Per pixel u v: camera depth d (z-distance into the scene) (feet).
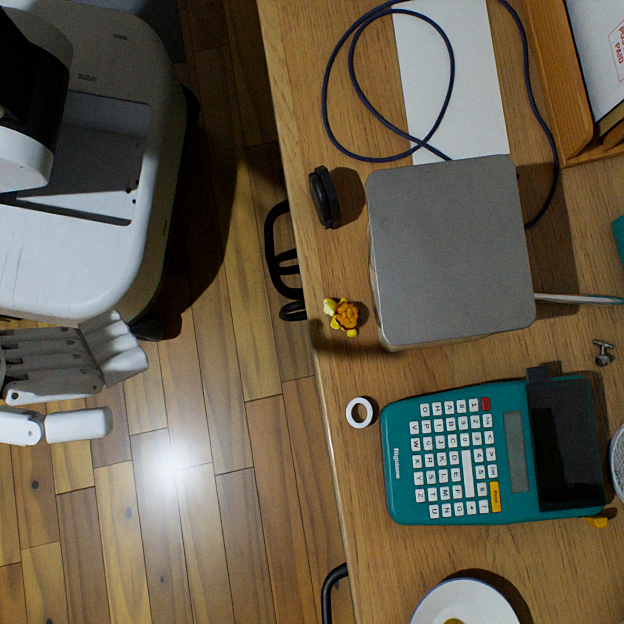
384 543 1.898
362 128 2.063
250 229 4.918
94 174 4.224
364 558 1.892
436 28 2.092
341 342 1.974
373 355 1.969
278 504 4.656
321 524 4.639
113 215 4.189
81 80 3.750
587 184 2.044
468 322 1.606
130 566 4.593
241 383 4.766
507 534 1.903
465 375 1.963
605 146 1.995
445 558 1.893
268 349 4.800
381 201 1.645
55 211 4.190
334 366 1.964
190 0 5.158
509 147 2.058
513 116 2.072
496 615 1.827
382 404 1.950
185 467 4.685
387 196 1.647
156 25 5.107
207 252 4.893
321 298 1.991
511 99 2.079
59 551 4.603
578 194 2.039
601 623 1.873
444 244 1.631
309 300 1.990
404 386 1.957
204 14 5.144
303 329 4.821
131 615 4.550
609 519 1.911
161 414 4.733
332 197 1.861
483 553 1.896
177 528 4.629
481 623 1.845
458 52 2.092
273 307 4.841
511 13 2.108
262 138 5.013
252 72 5.083
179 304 4.840
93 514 4.638
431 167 1.658
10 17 2.761
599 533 1.905
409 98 2.070
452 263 1.625
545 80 2.048
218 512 4.646
